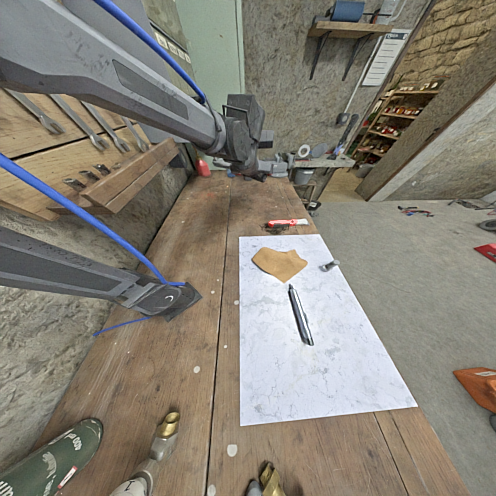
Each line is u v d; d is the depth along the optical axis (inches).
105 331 10.92
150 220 18.31
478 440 26.55
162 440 6.59
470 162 65.31
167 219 20.61
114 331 10.93
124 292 6.29
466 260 56.10
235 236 18.40
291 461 7.19
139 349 10.19
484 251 57.84
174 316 11.55
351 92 40.95
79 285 4.55
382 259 55.72
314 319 11.63
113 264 12.73
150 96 3.94
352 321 11.58
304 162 48.63
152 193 18.98
